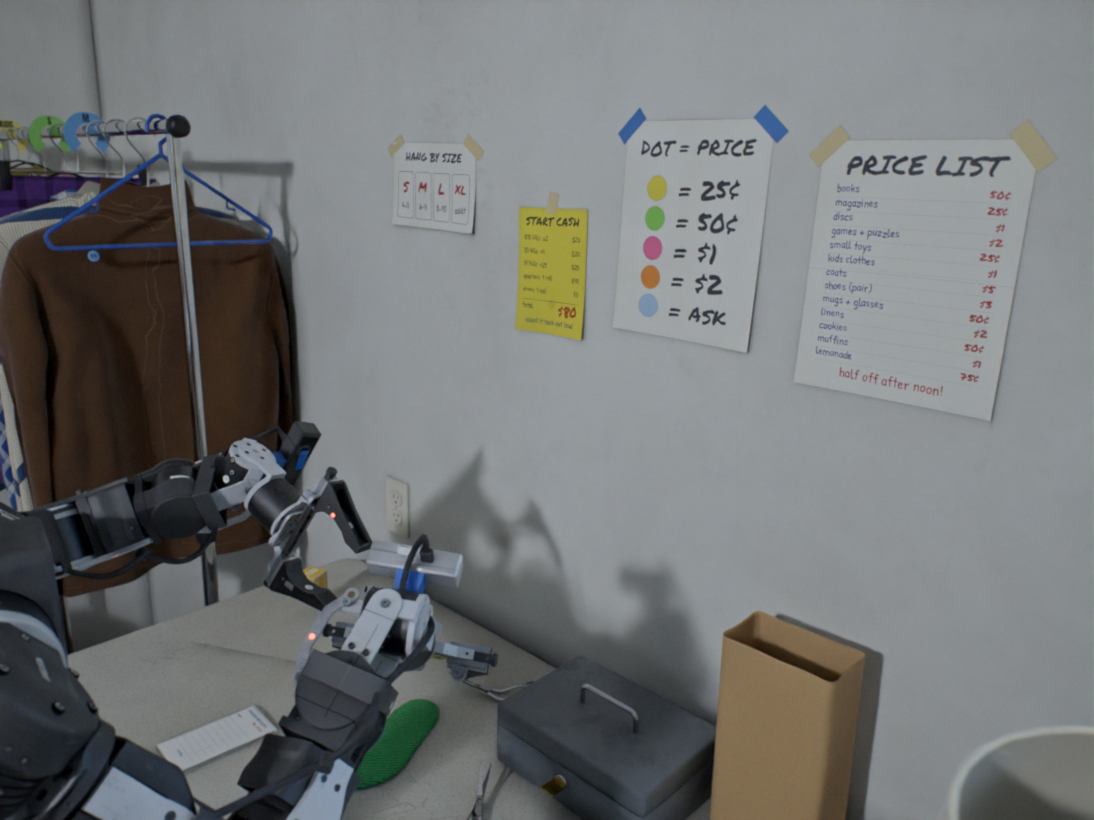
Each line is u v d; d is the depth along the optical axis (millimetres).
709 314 1113
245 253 1744
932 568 970
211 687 1341
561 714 1145
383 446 1697
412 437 1623
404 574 806
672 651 1257
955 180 887
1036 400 869
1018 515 899
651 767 1049
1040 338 857
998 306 877
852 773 1085
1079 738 416
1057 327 845
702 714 1237
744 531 1134
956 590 956
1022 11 823
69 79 2308
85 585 1624
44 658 582
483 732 1242
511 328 1381
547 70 1240
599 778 1045
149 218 1600
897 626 1010
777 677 968
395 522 1700
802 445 1055
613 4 1143
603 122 1185
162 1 2023
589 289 1251
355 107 1573
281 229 1826
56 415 1539
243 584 2251
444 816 1082
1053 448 865
